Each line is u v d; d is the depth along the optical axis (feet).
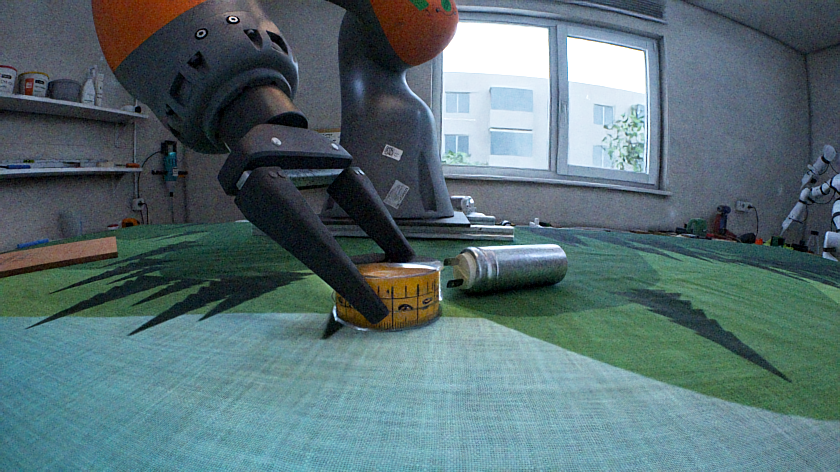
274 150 0.502
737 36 5.312
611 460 0.258
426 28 1.521
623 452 0.266
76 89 3.214
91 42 3.550
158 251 1.248
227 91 0.525
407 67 1.850
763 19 4.620
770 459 0.207
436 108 6.627
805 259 1.562
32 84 2.451
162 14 0.445
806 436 0.217
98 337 0.434
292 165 0.575
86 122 3.952
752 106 5.712
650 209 6.544
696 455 0.242
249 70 0.541
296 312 0.625
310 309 0.645
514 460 0.271
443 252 1.289
